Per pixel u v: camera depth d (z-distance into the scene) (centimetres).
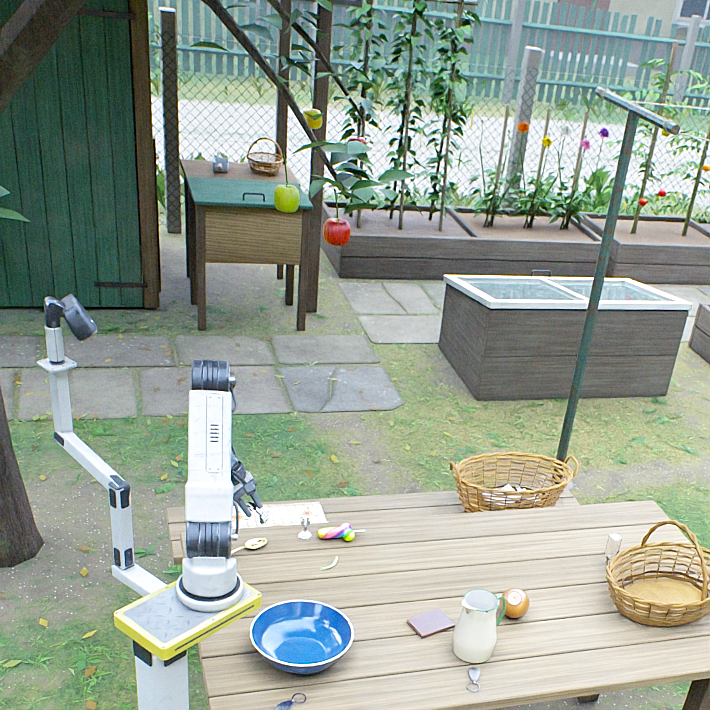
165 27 627.2
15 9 475.2
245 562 263.0
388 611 253.8
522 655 246.4
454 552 280.4
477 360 532.1
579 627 259.2
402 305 643.2
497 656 244.8
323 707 221.7
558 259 714.5
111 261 555.1
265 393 510.6
